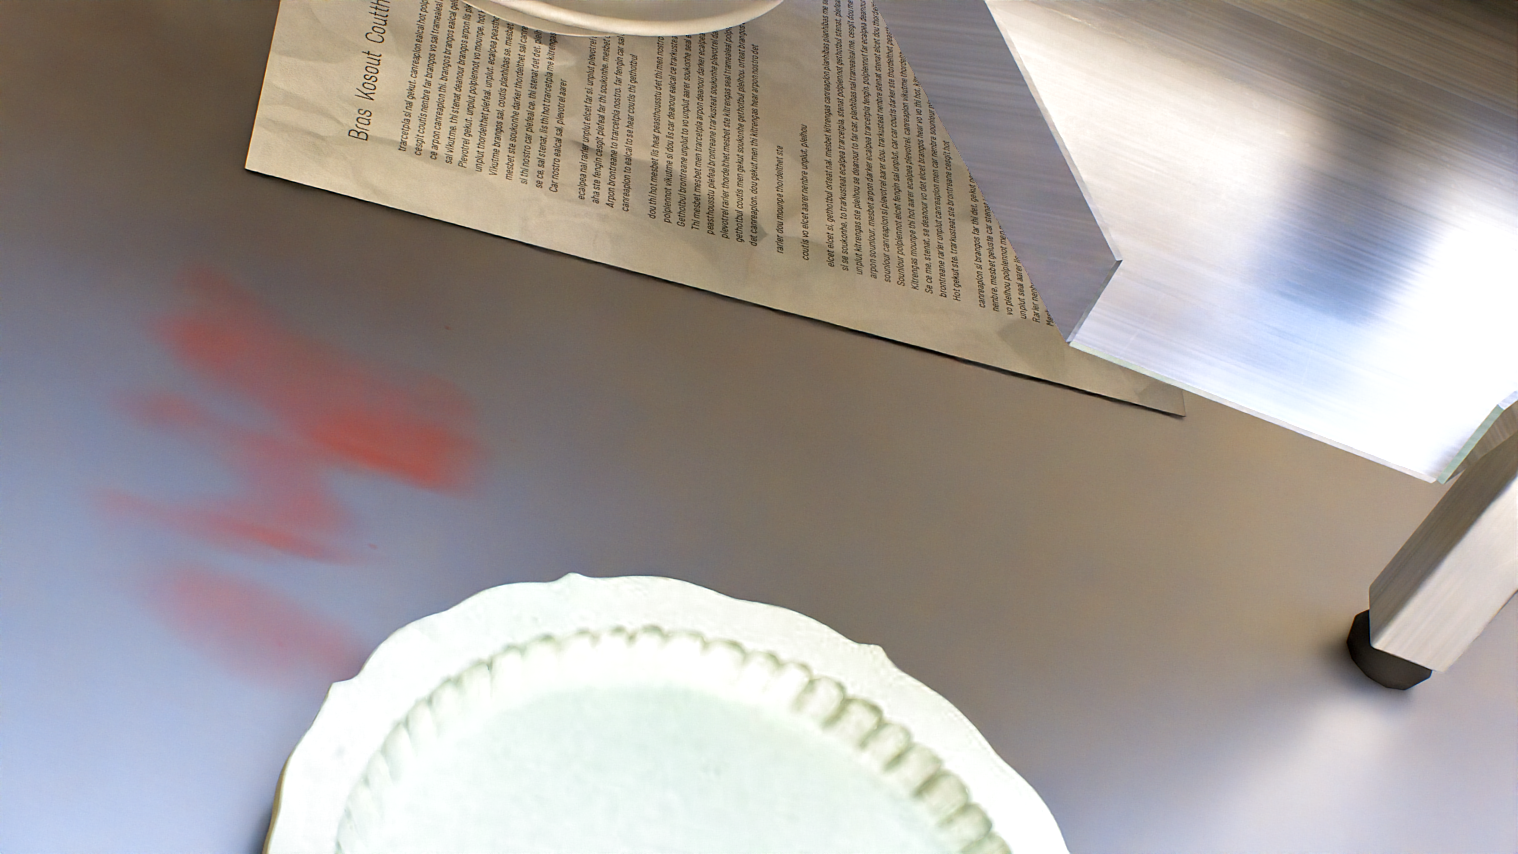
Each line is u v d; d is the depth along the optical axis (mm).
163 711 617
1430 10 681
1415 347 613
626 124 820
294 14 800
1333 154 639
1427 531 749
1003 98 585
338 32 802
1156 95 631
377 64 798
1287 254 616
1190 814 709
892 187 845
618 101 826
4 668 610
